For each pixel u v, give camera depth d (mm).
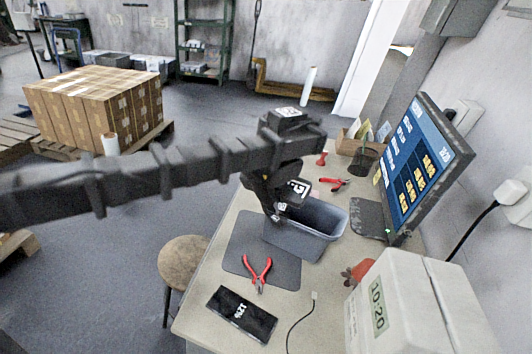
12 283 1512
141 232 1832
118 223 1899
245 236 798
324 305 630
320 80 4272
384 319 432
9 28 7833
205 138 2966
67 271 1578
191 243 1157
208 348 568
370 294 504
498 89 680
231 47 4465
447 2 848
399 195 689
